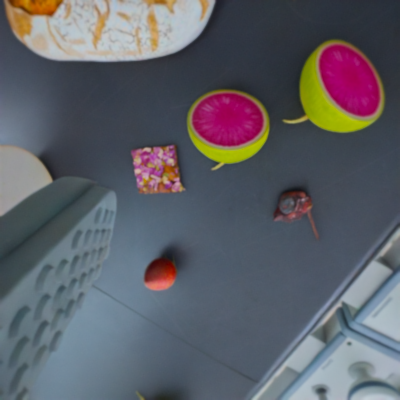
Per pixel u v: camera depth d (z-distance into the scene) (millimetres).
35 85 353
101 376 486
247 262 345
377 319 392
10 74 358
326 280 326
